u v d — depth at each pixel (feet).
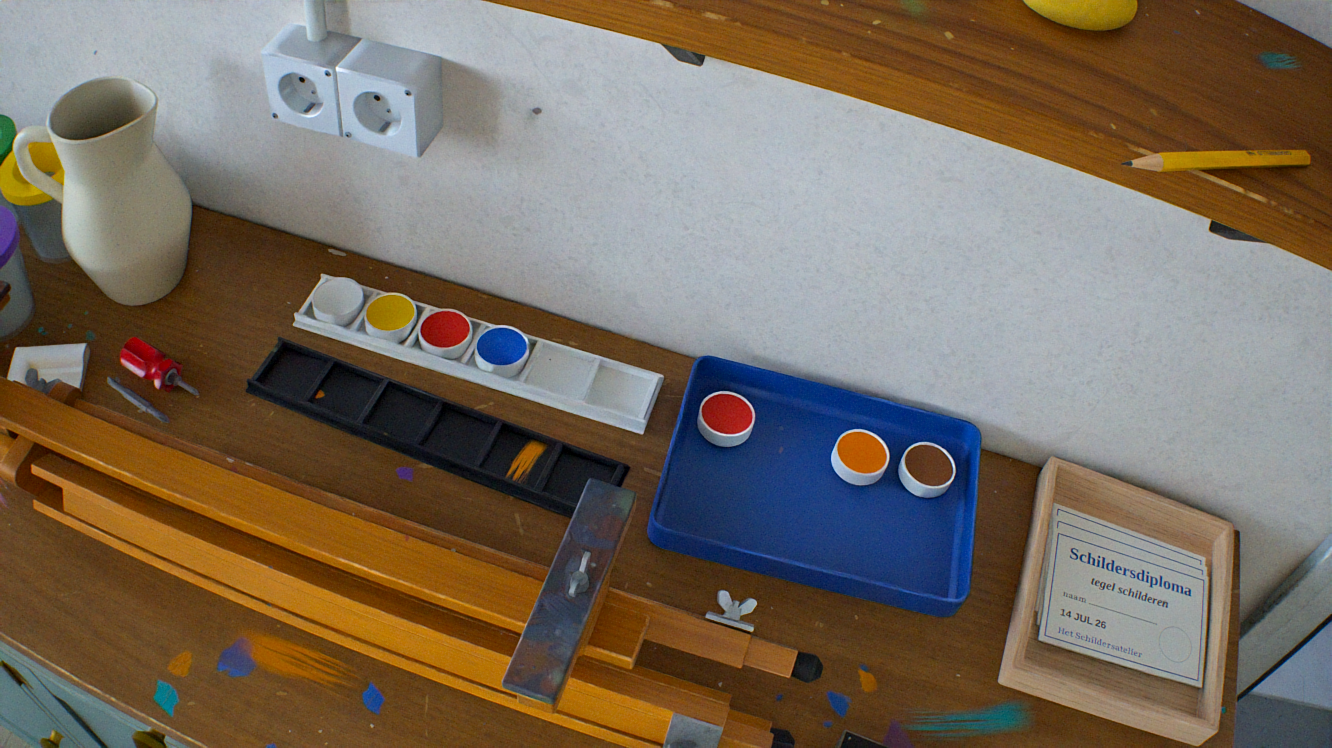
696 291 2.818
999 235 2.376
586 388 2.833
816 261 2.613
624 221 2.712
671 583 2.541
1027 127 1.402
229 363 2.806
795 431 2.848
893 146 2.295
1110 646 2.490
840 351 2.815
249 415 2.708
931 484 2.720
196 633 2.313
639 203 2.652
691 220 2.641
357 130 2.558
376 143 2.573
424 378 2.844
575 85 2.439
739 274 2.725
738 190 2.525
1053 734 2.369
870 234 2.497
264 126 2.846
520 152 2.645
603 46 2.335
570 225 2.781
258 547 2.157
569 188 2.686
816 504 2.710
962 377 2.743
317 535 2.103
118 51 2.786
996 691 2.432
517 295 3.049
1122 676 2.460
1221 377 2.446
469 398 2.819
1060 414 2.725
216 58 2.702
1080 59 1.488
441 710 2.280
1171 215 2.171
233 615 2.355
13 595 2.288
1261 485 2.661
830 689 2.405
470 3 2.348
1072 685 2.348
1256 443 2.559
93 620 2.289
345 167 2.873
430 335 2.871
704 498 2.689
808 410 2.896
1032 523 2.704
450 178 2.785
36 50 2.880
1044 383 2.664
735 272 2.725
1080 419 2.715
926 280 2.545
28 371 2.434
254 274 3.014
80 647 2.240
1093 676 2.456
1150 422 2.638
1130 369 2.532
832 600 2.553
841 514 2.698
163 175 2.693
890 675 2.440
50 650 2.220
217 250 3.059
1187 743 2.365
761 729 2.191
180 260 2.879
